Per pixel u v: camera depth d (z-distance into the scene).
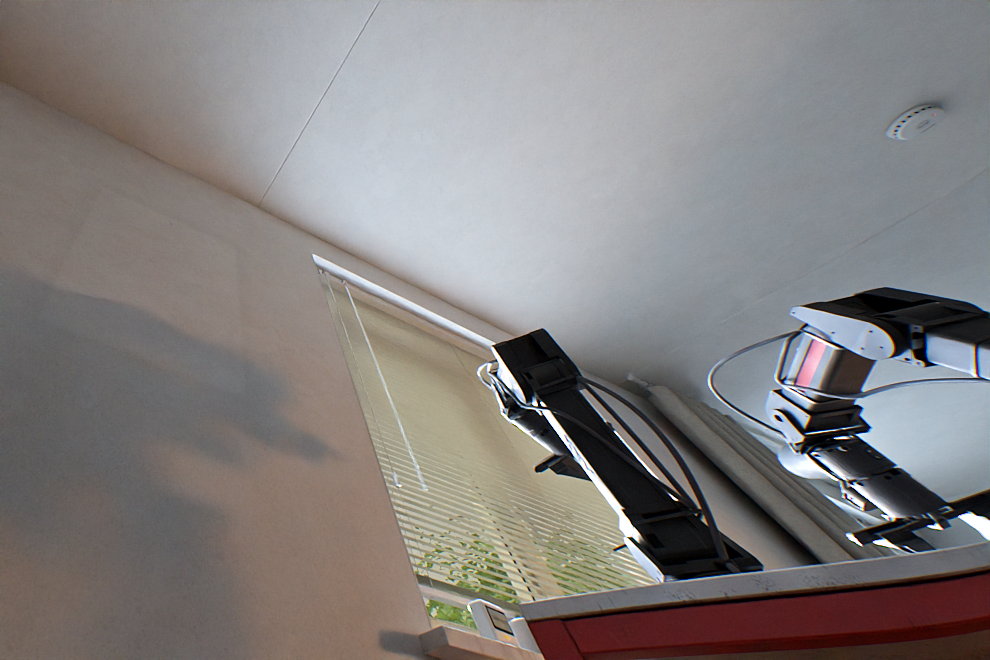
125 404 0.902
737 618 0.377
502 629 0.892
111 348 0.994
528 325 2.381
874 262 2.110
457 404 1.700
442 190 1.953
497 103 1.739
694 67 1.662
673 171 1.880
